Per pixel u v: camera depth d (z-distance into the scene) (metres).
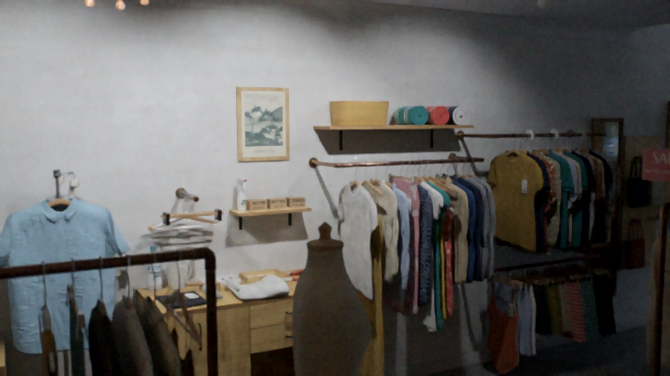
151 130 3.557
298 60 3.929
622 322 5.540
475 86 4.582
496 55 4.646
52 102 3.312
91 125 3.410
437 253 3.894
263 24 3.804
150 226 3.546
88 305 3.141
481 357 4.822
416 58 4.328
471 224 3.945
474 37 4.539
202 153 3.703
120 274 3.549
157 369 1.546
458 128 4.546
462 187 4.002
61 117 3.338
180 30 3.582
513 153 4.388
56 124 3.330
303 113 3.976
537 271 4.731
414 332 4.527
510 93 4.740
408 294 3.957
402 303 4.022
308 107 3.989
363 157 4.205
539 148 4.924
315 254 1.846
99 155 3.442
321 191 4.084
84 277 3.131
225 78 3.726
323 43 3.997
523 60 4.770
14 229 2.987
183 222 3.687
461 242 3.969
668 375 4.561
